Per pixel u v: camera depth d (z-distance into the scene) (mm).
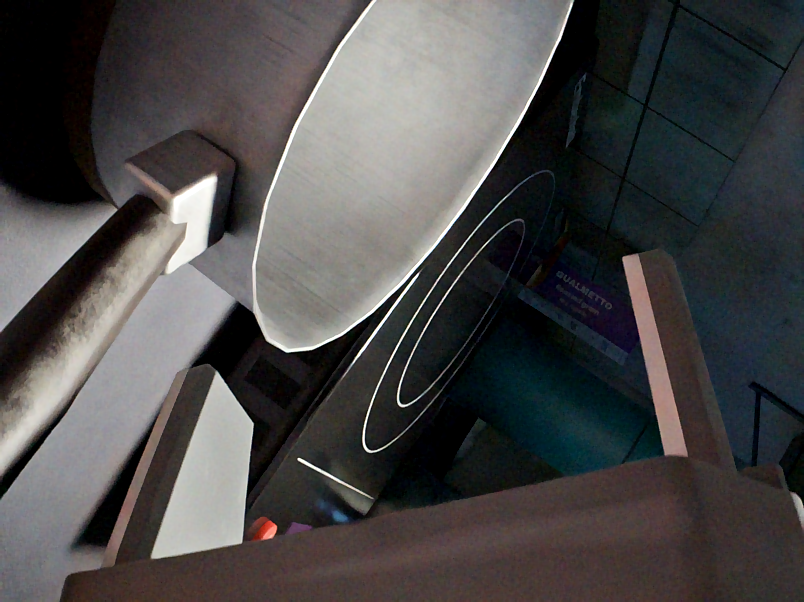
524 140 440
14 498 295
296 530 479
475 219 448
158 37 180
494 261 549
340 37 169
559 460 764
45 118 208
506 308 691
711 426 121
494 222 488
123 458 371
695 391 127
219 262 210
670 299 146
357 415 463
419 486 718
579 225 1053
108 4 181
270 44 175
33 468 299
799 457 1178
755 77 610
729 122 681
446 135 321
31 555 329
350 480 538
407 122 322
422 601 97
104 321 149
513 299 695
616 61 697
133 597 106
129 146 197
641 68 686
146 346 338
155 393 369
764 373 1149
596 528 99
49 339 136
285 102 176
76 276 147
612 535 98
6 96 188
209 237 191
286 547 107
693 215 858
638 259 158
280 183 311
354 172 319
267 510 405
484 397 760
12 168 206
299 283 283
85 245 155
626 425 753
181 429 152
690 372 130
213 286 366
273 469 386
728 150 718
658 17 613
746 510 104
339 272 297
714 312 1073
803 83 601
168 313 341
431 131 321
